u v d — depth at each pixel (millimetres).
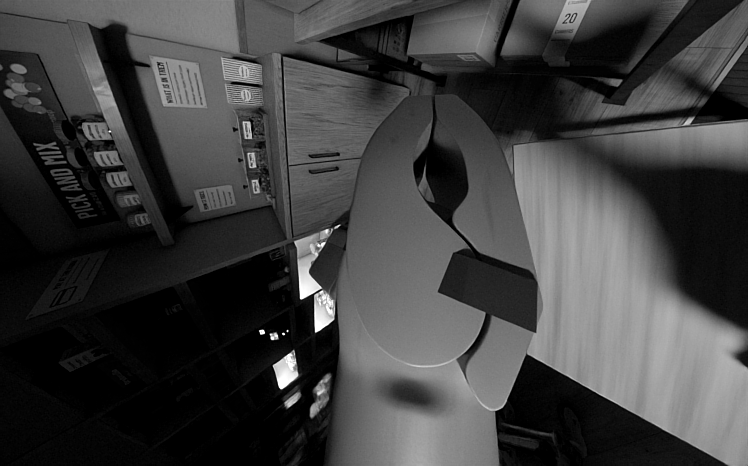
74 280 643
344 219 1300
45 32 508
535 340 240
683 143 134
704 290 136
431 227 61
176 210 924
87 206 716
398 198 68
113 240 830
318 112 841
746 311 122
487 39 580
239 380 1267
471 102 975
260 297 1316
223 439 1418
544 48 503
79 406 683
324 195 1067
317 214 1092
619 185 165
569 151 188
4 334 473
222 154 981
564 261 205
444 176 105
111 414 835
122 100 653
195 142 885
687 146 133
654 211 151
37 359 602
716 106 459
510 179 65
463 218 61
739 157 117
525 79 785
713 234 129
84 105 620
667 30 219
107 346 660
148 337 887
